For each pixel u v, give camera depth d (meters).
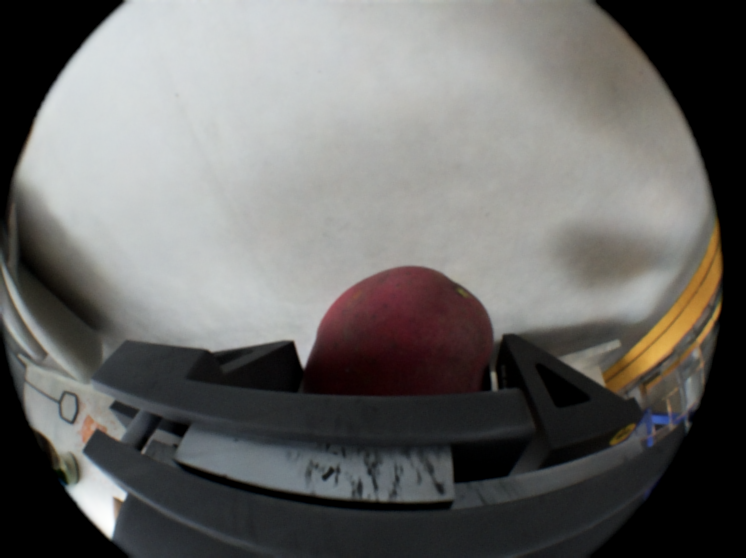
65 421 0.320
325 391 0.082
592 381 0.058
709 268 0.128
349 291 0.094
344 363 0.078
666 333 0.226
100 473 0.264
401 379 0.071
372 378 0.073
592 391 0.055
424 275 0.084
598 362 0.283
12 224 0.110
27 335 0.242
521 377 0.068
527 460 0.057
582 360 0.260
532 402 0.060
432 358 0.070
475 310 0.078
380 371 0.072
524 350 0.077
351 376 0.076
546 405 0.056
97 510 0.199
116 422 0.335
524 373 0.068
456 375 0.070
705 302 0.138
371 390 0.073
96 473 0.261
